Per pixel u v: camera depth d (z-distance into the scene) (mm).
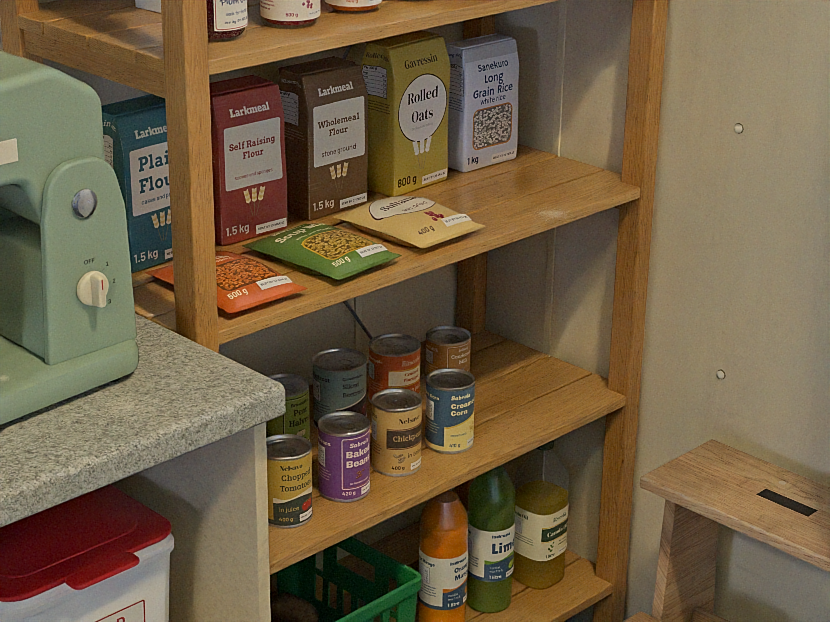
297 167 2390
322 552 2895
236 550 1975
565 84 2699
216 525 1992
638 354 2695
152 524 1958
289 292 2118
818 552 2303
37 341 1799
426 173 2545
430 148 2537
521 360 2836
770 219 2479
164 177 2195
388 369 2625
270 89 2288
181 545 2063
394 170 2487
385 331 2846
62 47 2057
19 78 1678
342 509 2354
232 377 1863
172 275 2144
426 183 2553
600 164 2691
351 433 2332
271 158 2311
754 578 2690
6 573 1849
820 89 2358
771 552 2650
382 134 2480
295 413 2463
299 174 2391
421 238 2285
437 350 2710
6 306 1831
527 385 2744
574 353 2847
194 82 1887
